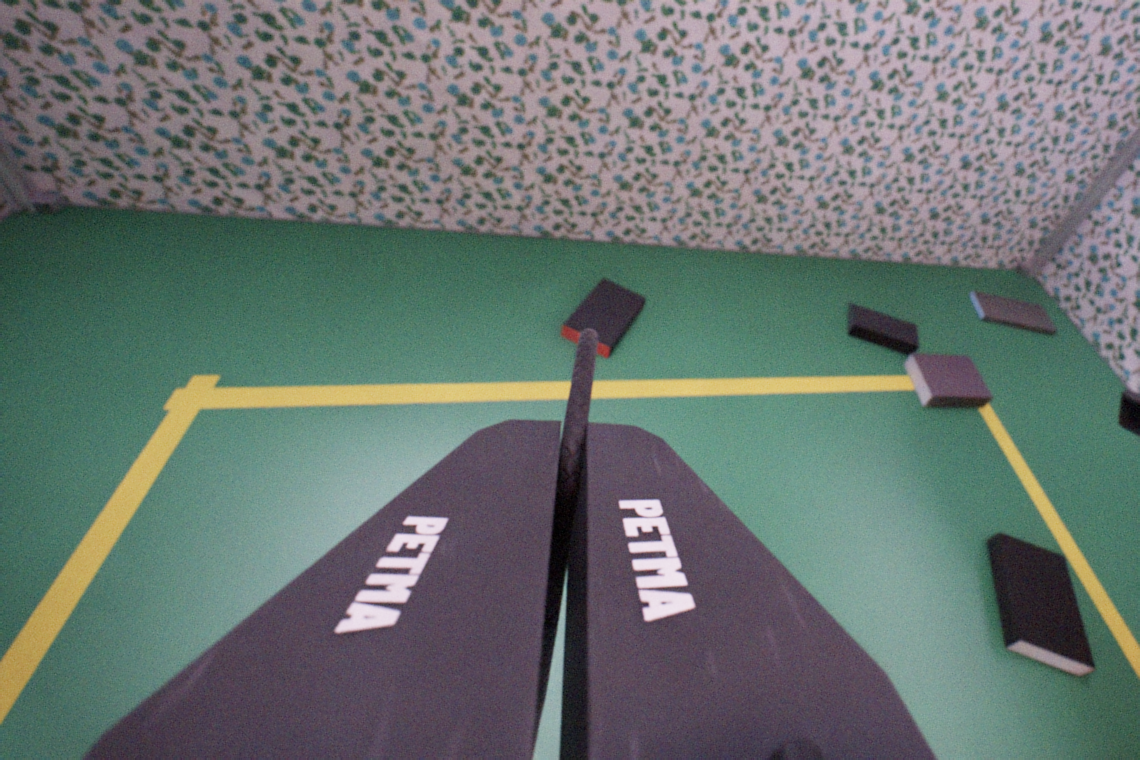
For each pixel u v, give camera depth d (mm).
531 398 605
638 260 820
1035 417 760
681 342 717
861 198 861
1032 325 901
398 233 749
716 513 86
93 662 377
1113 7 711
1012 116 802
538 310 703
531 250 783
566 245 808
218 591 420
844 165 812
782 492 589
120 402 506
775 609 68
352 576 62
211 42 570
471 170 718
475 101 657
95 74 572
